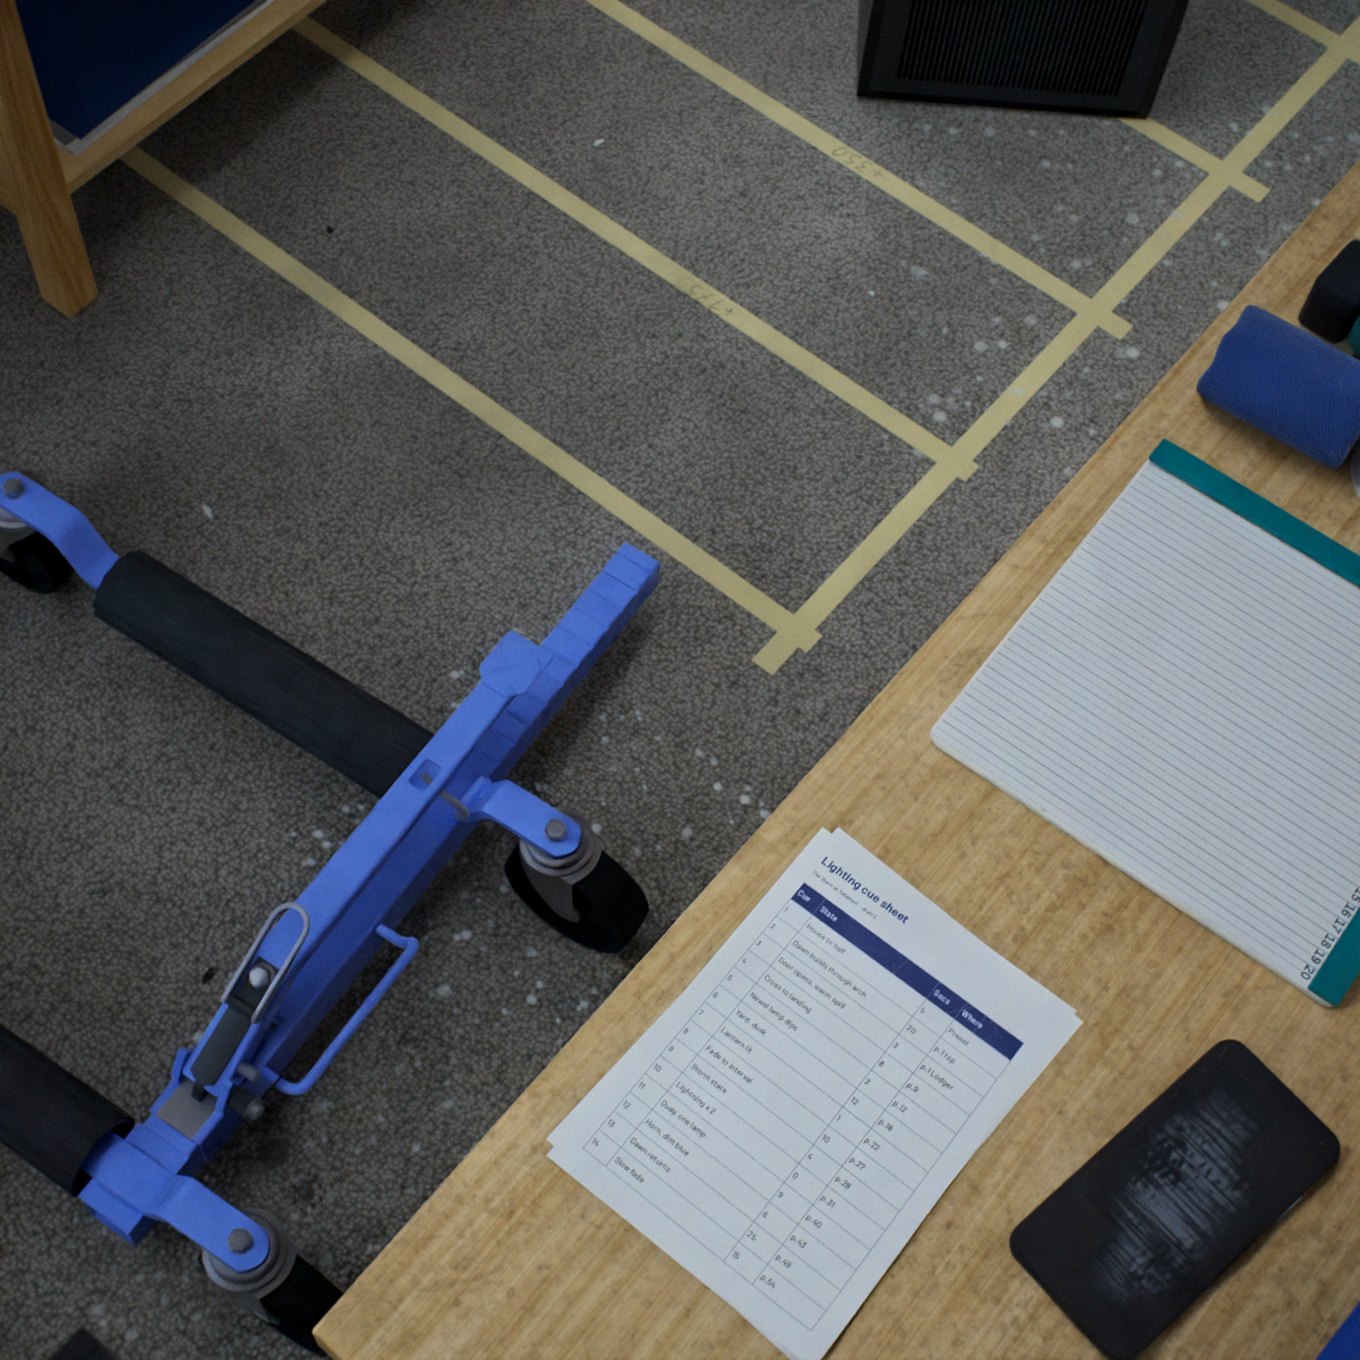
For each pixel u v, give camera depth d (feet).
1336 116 7.557
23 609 6.294
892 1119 3.153
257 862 5.936
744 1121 3.141
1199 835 3.397
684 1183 3.091
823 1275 3.036
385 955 5.821
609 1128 3.125
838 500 6.638
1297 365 3.672
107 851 5.929
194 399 6.698
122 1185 5.146
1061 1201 3.085
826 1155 3.121
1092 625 3.580
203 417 6.666
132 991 5.733
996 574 3.643
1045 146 7.416
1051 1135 3.162
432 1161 5.549
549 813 5.531
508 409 6.743
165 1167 5.199
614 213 7.164
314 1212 5.469
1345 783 3.458
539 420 6.728
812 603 6.445
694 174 7.268
